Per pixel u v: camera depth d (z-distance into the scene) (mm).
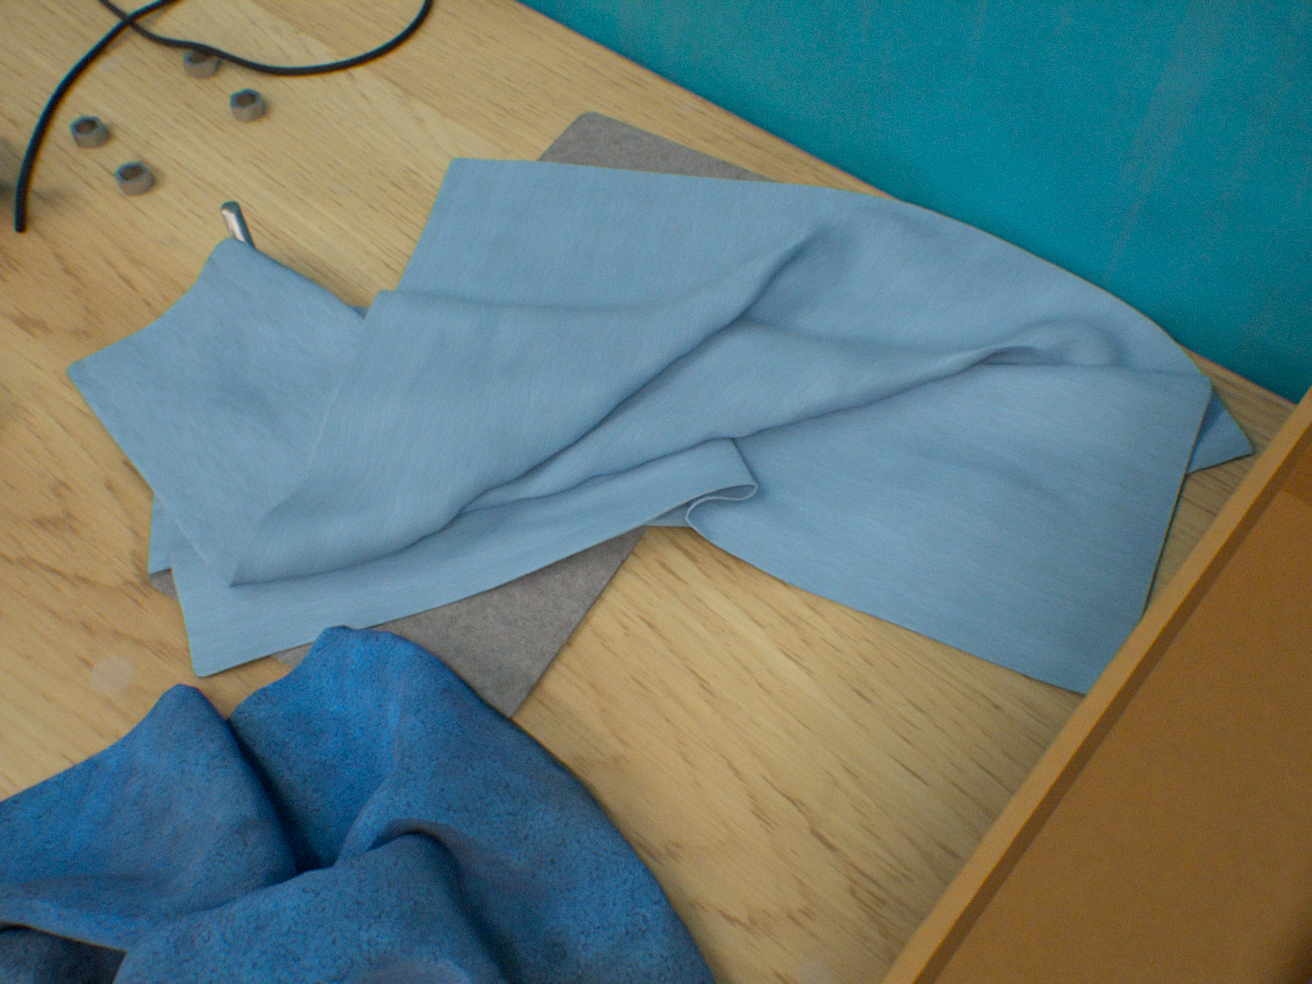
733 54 575
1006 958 367
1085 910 374
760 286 491
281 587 439
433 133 580
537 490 452
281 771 396
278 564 427
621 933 362
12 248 544
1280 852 382
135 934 332
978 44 486
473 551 447
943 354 474
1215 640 422
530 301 515
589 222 540
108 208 556
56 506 468
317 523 431
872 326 508
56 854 391
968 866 265
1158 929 371
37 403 496
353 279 530
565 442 459
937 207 554
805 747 409
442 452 443
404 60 610
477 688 420
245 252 504
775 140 573
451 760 358
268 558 426
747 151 569
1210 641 422
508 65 606
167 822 377
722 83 592
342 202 556
